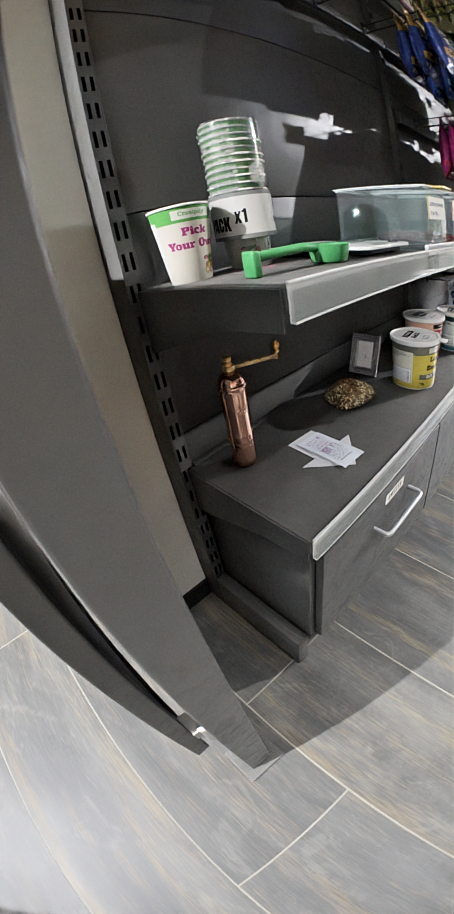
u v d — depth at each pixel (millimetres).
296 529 521
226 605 940
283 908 302
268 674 756
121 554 168
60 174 395
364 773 517
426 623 766
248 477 640
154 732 667
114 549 164
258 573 735
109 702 737
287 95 514
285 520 540
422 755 512
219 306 383
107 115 355
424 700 611
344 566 614
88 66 283
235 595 828
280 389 821
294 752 590
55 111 336
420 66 465
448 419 805
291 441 708
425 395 768
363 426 707
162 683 230
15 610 210
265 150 549
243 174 397
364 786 493
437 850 329
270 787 533
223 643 845
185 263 439
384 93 680
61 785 550
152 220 409
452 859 300
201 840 448
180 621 217
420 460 726
